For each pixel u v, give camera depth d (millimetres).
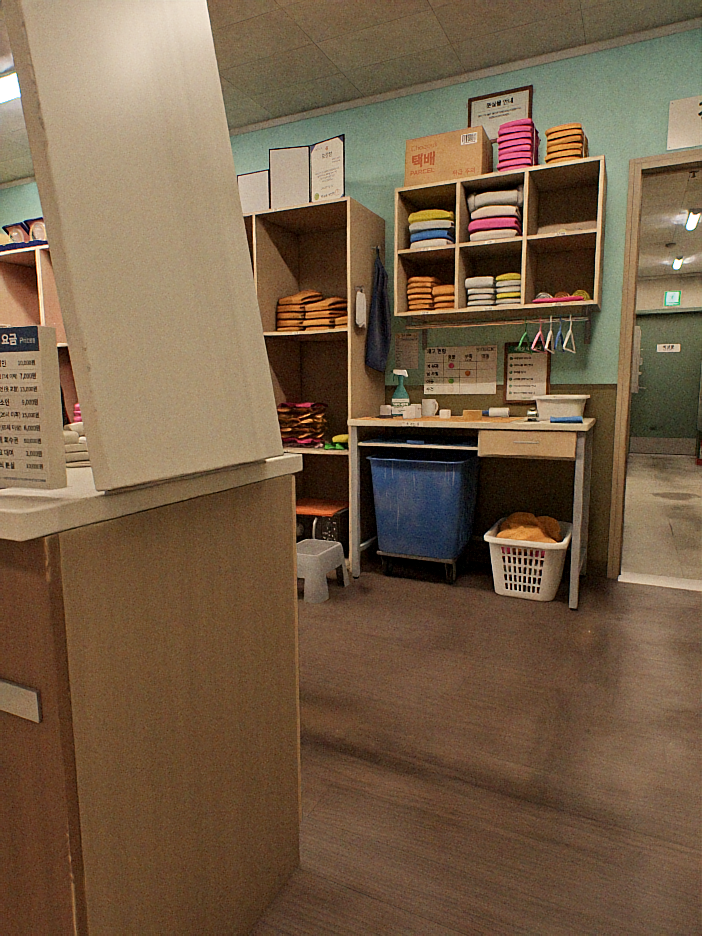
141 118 845
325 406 3535
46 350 698
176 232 883
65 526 699
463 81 3166
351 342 3120
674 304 8338
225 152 1023
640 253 7020
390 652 2288
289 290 3629
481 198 2953
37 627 702
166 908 896
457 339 3356
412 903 1173
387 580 3144
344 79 3216
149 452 781
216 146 1001
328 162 3130
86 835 751
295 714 1226
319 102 3473
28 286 4612
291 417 3729
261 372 1040
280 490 1128
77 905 744
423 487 2962
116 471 728
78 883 744
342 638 2419
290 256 3619
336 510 3435
